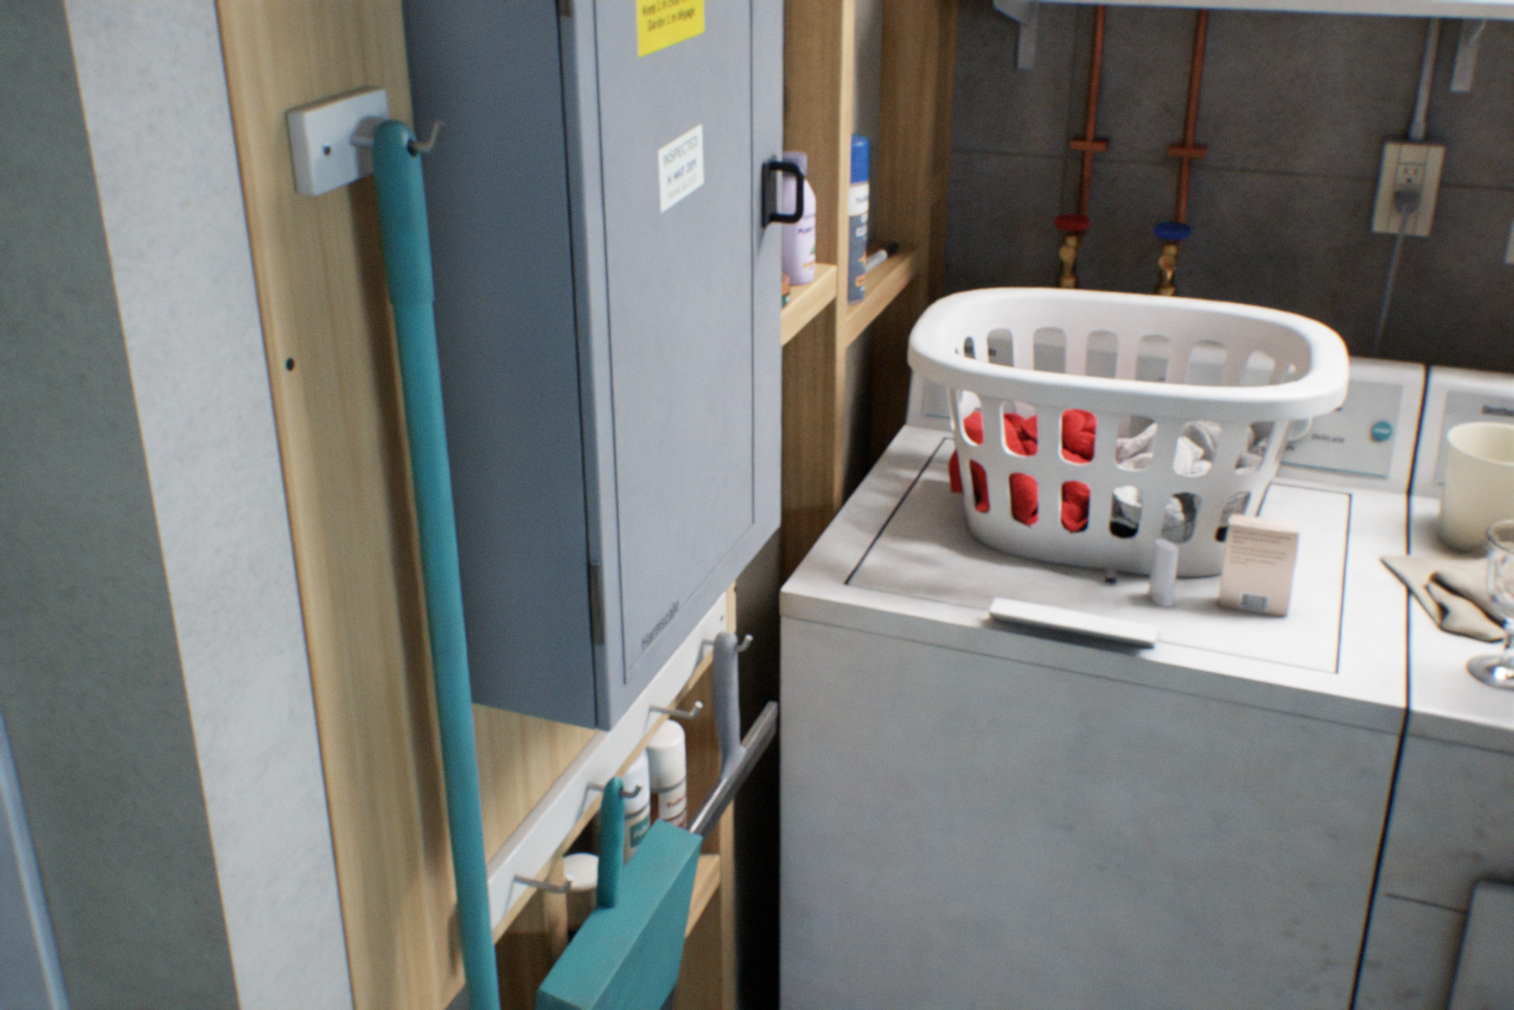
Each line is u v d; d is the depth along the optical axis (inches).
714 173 44.92
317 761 38.35
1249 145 86.66
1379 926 66.08
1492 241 84.01
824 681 71.67
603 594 41.76
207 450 32.91
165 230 30.86
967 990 75.37
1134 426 83.93
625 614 43.12
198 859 35.37
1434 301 86.20
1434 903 64.76
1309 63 84.01
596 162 37.74
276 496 35.32
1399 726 62.24
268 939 37.51
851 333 78.83
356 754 39.94
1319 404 66.06
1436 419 78.86
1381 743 62.79
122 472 31.63
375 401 38.48
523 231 38.37
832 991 78.61
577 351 39.25
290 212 34.41
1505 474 71.18
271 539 35.37
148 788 35.08
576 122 36.72
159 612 32.79
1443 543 74.68
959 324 76.54
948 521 77.03
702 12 42.49
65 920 38.10
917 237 89.64
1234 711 64.62
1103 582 71.20
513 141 37.53
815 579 71.66
